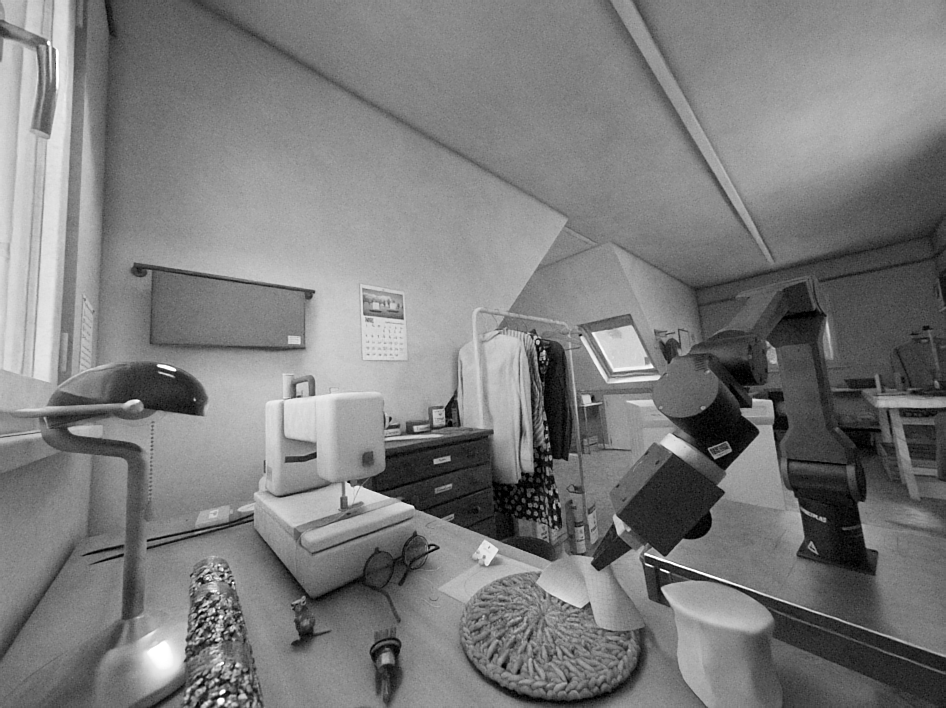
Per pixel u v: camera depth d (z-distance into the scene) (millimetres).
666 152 2246
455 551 585
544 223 2728
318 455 550
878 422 4323
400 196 1779
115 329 1007
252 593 499
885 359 4291
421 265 1818
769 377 5095
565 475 3798
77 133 761
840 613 400
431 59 1518
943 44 1636
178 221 1138
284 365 1303
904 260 4199
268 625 424
